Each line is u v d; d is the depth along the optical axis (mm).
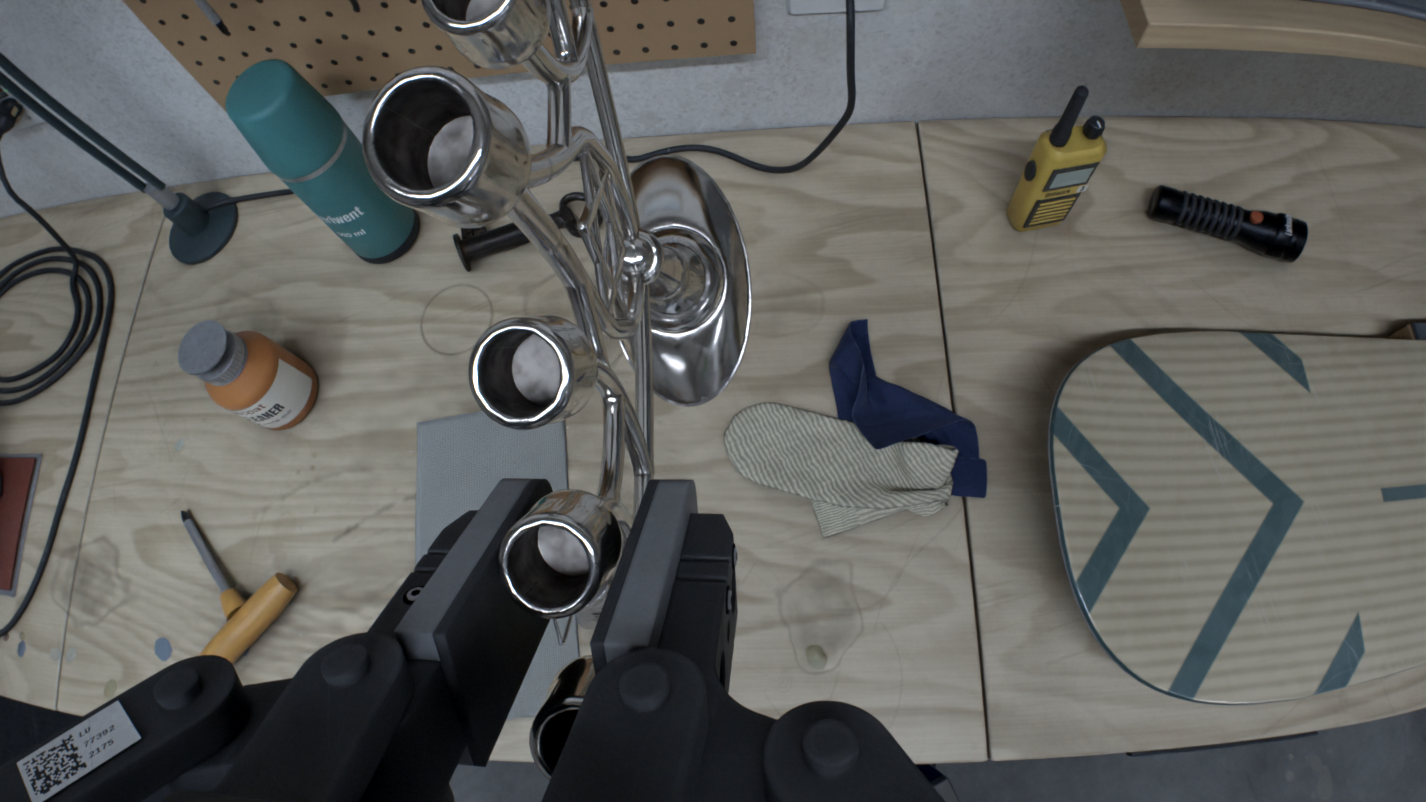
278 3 530
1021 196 622
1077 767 1277
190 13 528
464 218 76
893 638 550
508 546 90
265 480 639
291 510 627
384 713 69
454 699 83
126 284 733
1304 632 473
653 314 269
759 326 648
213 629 596
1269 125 676
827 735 62
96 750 61
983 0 573
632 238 184
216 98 623
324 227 729
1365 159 655
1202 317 615
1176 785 1246
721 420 621
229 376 568
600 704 68
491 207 76
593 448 622
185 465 652
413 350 670
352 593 597
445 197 68
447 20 85
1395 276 611
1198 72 635
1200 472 517
